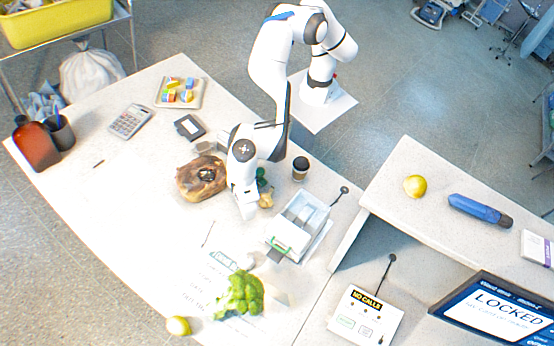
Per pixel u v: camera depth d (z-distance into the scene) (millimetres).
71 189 450
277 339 627
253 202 760
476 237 900
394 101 2893
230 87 1816
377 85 2905
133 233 530
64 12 571
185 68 966
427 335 896
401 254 1078
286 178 997
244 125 729
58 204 404
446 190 971
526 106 4681
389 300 918
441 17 4836
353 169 2068
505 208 1074
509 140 3654
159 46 1567
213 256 660
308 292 778
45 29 521
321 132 2108
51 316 464
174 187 694
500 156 3300
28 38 468
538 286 888
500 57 5597
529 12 6097
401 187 871
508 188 2982
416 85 3314
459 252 823
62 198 419
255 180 754
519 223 1058
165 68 897
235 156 642
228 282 644
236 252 715
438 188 957
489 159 3144
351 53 1128
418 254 1121
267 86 726
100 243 448
